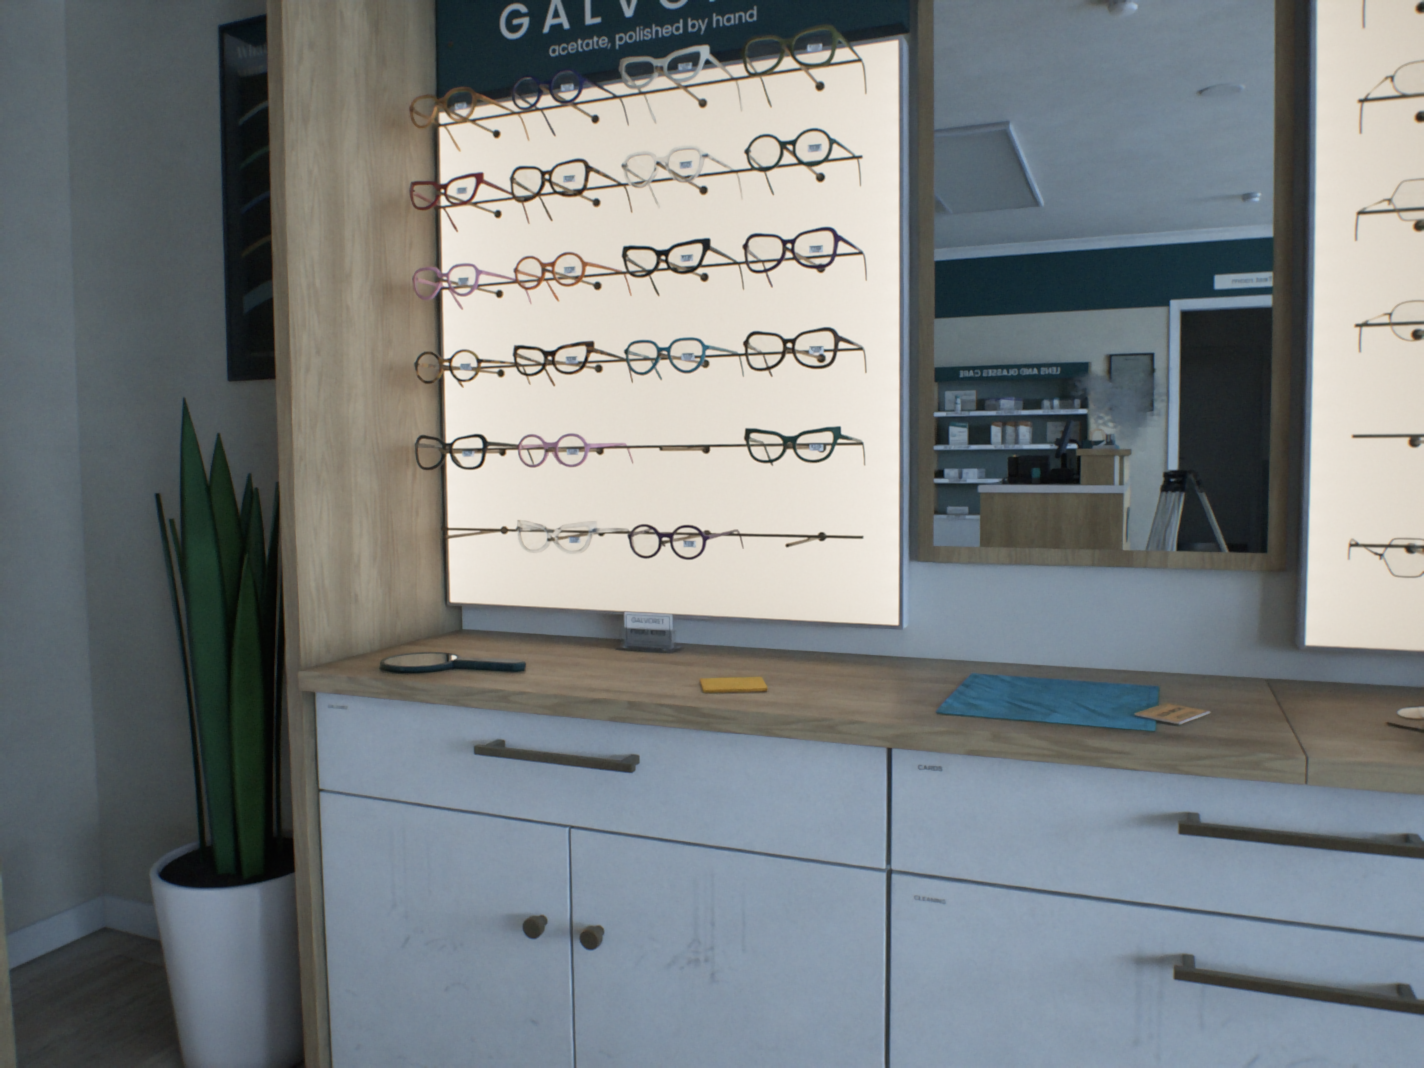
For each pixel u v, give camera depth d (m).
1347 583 1.358
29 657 2.229
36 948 2.233
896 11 1.534
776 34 1.604
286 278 1.537
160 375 2.219
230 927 1.732
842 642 1.675
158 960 2.230
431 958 1.546
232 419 2.149
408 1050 1.575
